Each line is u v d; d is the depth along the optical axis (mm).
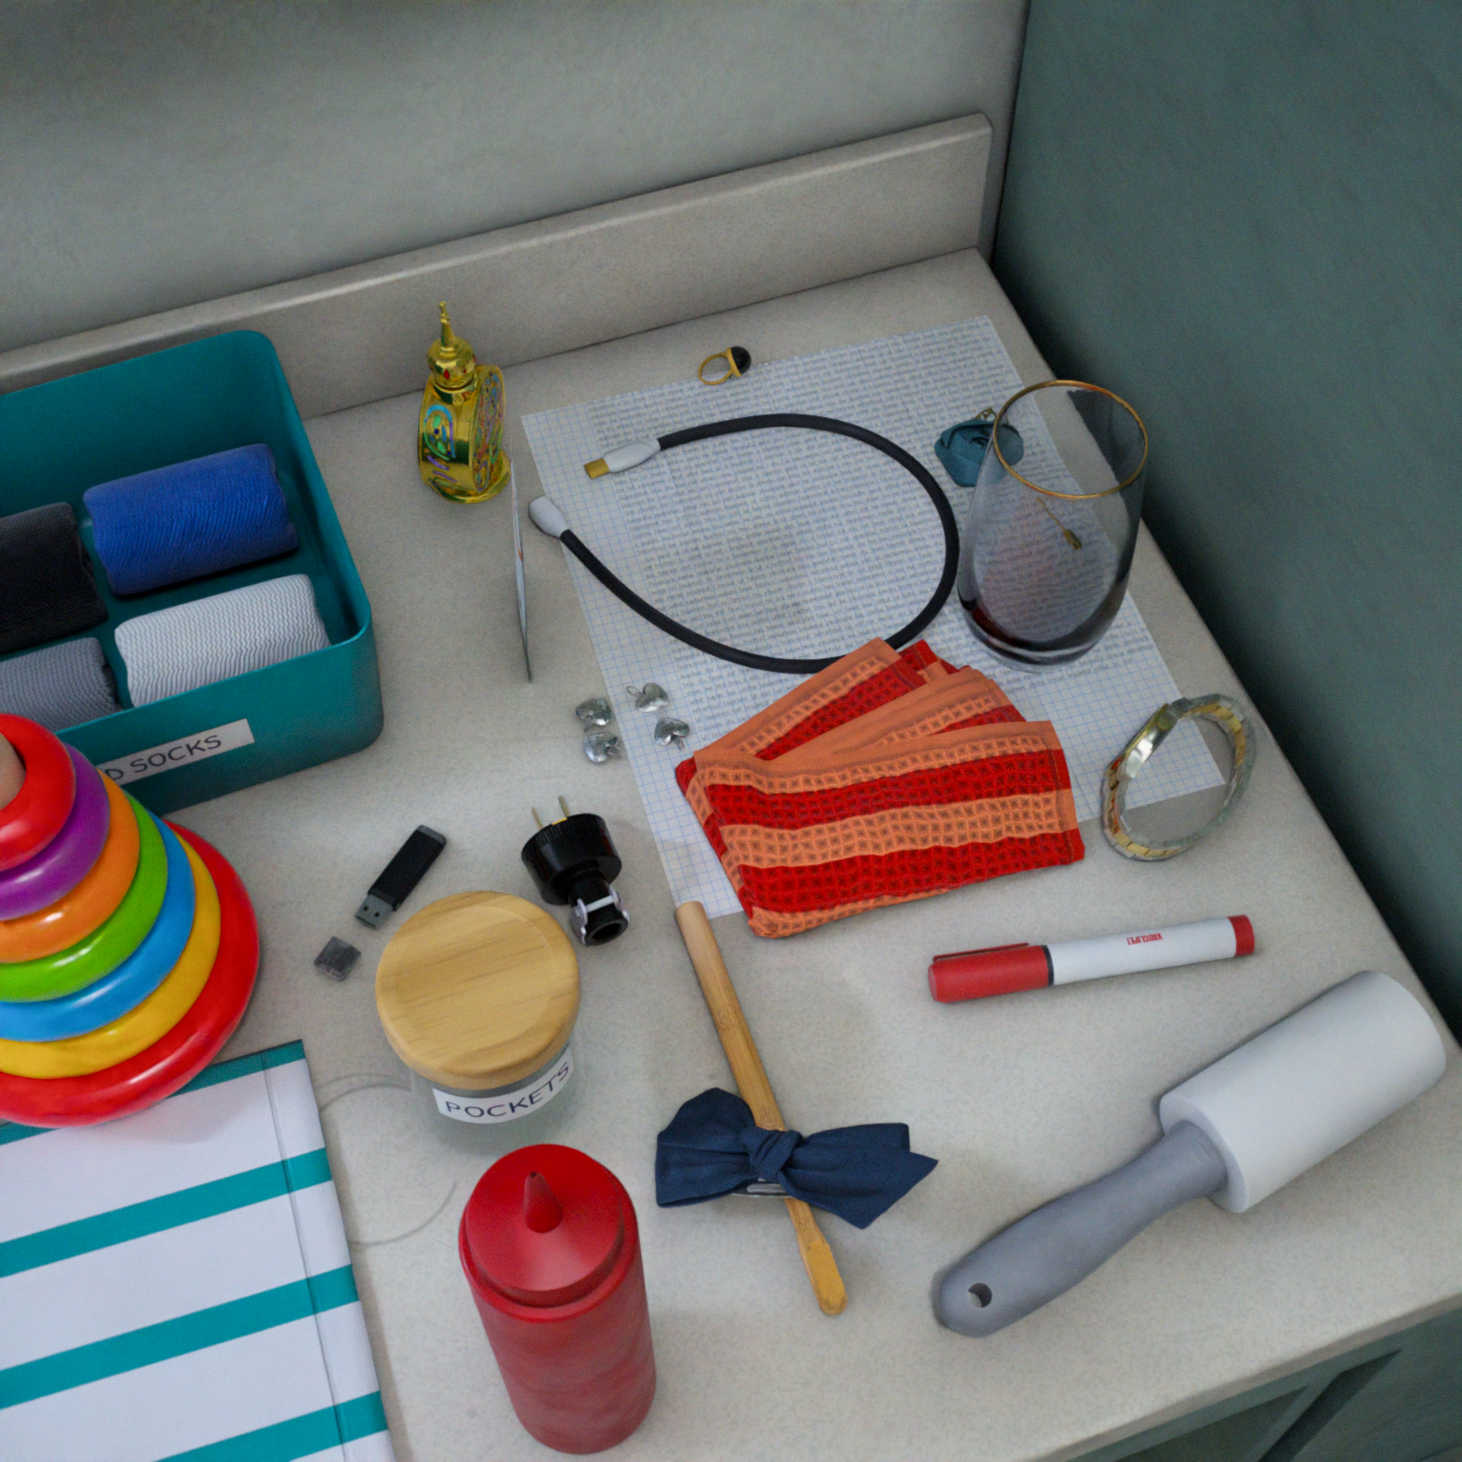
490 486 974
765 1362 746
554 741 898
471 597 942
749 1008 826
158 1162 784
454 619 935
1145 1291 761
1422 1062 767
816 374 1020
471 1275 600
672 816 876
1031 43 963
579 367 1023
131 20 811
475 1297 609
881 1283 763
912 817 847
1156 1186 748
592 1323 606
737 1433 732
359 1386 736
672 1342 750
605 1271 595
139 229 896
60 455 927
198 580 943
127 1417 730
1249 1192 745
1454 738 778
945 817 850
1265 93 774
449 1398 739
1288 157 772
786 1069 811
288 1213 773
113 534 892
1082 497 804
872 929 846
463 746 896
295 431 906
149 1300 754
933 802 852
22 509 943
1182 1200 752
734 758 853
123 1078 768
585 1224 594
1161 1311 757
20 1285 757
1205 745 897
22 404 898
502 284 974
